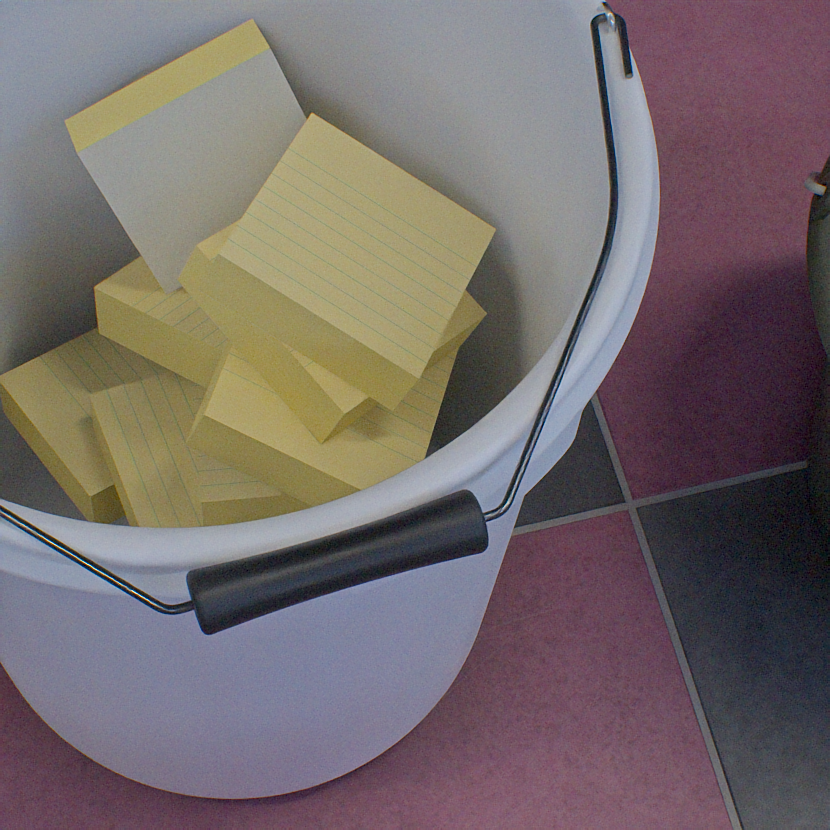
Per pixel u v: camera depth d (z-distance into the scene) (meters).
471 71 0.815
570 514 1.078
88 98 0.883
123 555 0.596
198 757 0.884
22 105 0.859
